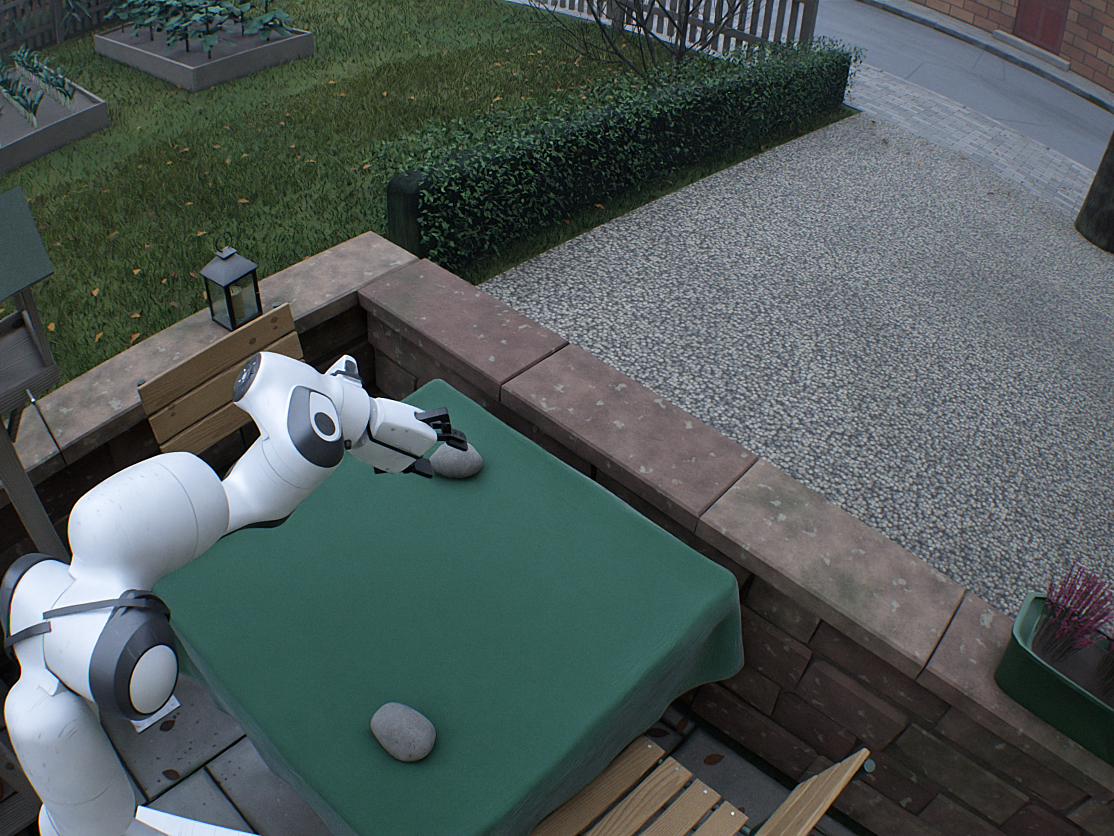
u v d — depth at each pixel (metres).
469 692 1.253
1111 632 2.195
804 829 0.952
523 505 1.570
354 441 1.046
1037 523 2.598
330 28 6.999
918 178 4.991
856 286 3.750
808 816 0.978
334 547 1.458
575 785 1.274
